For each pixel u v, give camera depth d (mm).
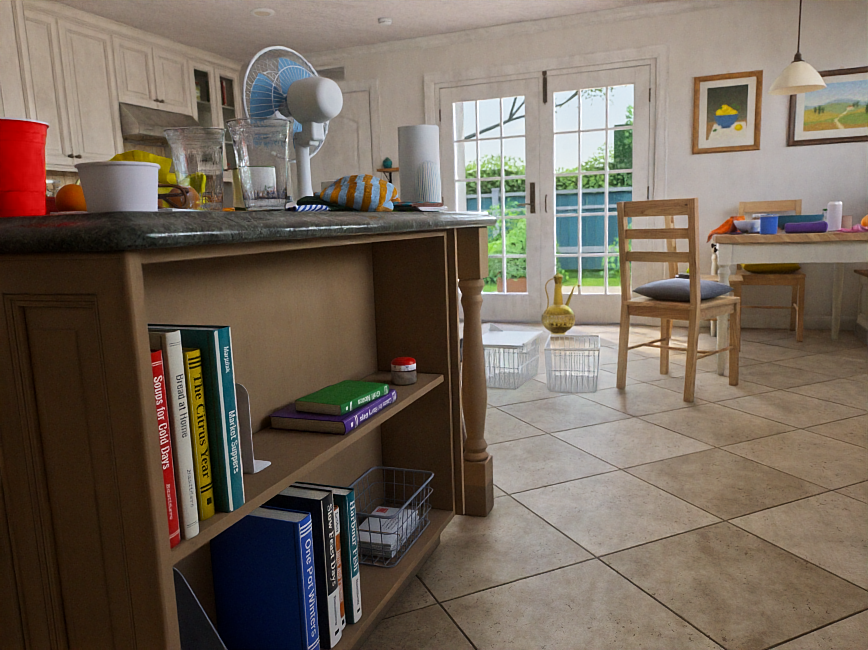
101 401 760
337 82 5927
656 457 2431
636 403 3135
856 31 4518
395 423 1792
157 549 751
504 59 5392
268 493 1006
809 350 4166
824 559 1687
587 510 2014
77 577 808
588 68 5173
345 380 1473
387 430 1805
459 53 5517
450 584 1632
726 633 1406
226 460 916
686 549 1761
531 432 2765
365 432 1306
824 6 4561
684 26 4887
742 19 4747
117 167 719
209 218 799
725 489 2131
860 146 4612
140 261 717
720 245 3495
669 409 3020
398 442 1798
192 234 745
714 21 4812
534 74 5327
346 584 1275
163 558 759
